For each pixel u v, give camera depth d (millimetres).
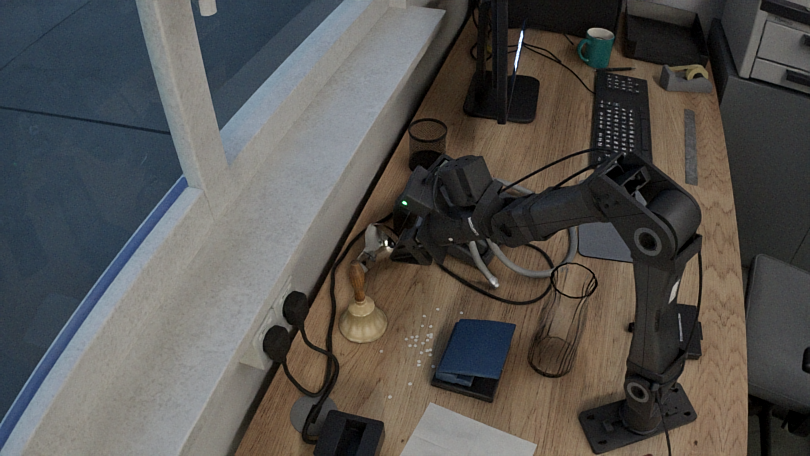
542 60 1682
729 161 1769
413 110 1580
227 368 671
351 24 1143
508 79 1229
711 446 854
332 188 886
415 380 961
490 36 1784
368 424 857
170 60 601
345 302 1074
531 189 1285
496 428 898
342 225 1236
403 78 1111
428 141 1247
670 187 686
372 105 1038
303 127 994
